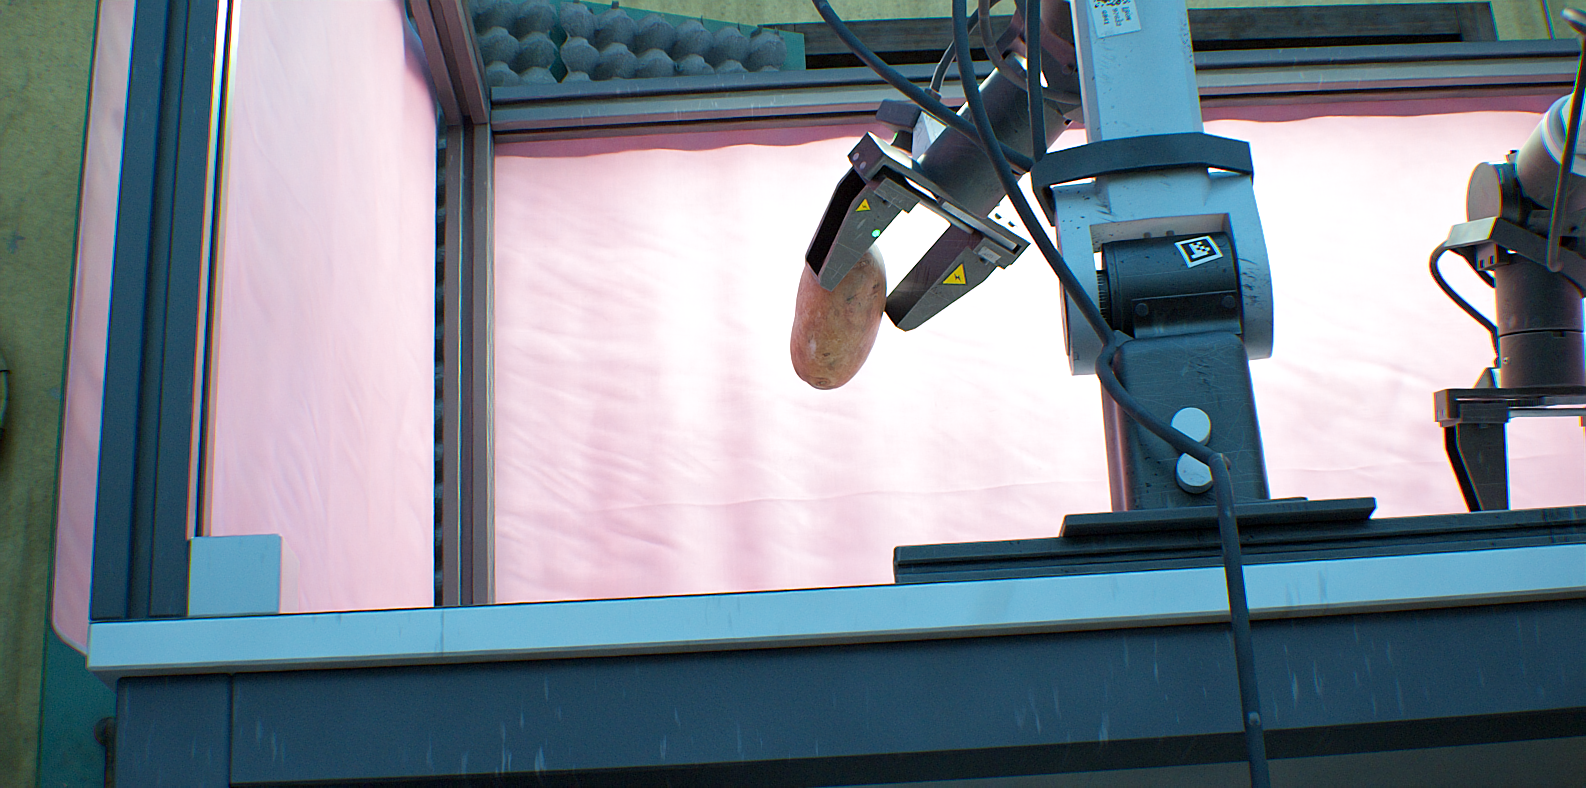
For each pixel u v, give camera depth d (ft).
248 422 4.232
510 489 6.470
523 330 6.679
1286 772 3.869
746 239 6.785
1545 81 6.823
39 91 9.731
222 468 3.930
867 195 4.561
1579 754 3.906
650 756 2.922
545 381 6.625
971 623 2.952
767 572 6.376
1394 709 2.929
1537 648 2.957
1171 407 3.120
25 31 9.853
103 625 2.967
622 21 9.108
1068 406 6.553
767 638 2.951
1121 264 3.296
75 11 9.893
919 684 2.955
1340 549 3.024
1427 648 2.961
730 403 6.599
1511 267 4.855
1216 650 2.965
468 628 2.959
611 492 6.494
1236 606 2.781
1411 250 6.747
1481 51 6.821
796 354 4.805
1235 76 6.794
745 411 6.575
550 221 6.831
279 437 4.397
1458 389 4.818
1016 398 6.560
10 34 9.848
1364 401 6.549
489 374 6.465
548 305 6.722
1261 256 3.269
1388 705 2.931
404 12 6.280
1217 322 3.253
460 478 6.334
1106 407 3.279
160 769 2.922
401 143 6.237
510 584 6.356
